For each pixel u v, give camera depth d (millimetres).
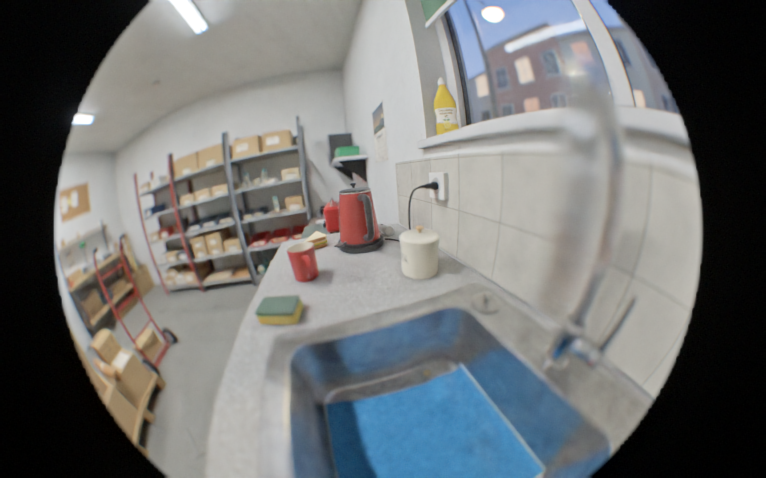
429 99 574
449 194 544
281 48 1240
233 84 1571
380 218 1373
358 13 918
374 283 476
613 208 97
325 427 236
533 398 153
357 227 651
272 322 331
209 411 508
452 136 448
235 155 1646
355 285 473
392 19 543
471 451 154
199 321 1314
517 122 255
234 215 1784
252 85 1720
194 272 1747
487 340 280
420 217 756
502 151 325
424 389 320
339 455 179
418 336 359
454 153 492
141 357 494
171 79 761
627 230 106
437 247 466
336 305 399
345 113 2147
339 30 1166
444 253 603
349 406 288
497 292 373
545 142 230
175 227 1701
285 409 164
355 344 320
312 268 459
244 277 2011
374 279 495
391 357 353
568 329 149
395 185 982
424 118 591
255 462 74
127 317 861
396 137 851
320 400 290
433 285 441
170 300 1534
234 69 1274
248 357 243
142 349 522
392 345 345
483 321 299
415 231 496
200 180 1852
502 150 324
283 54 1360
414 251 453
